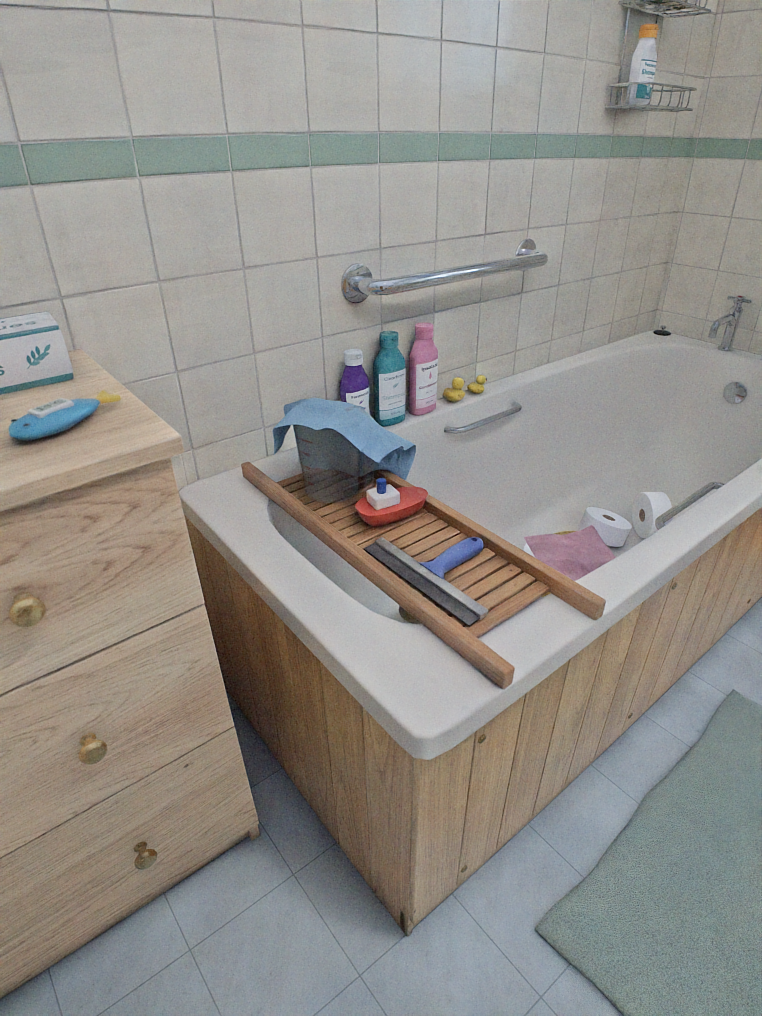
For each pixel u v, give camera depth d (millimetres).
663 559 893
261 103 915
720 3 1491
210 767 889
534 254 1353
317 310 1142
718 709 1288
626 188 1579
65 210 814
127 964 903
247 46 866
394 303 1252
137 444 604
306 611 810
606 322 1788
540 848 1056
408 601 791
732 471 1774
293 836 1084
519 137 1271
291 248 1054
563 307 1623
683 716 1293
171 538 680
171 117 846
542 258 1360
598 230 1581
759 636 1495
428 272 1180
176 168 880
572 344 1723
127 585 669
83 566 625
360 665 725
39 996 862
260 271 1036
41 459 580
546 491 1776
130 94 801
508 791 891
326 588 850
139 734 772
